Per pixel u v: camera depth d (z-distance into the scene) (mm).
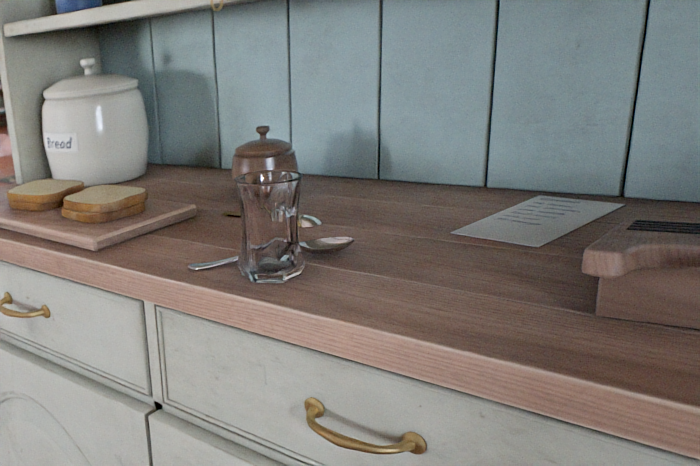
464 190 930
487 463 581
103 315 940
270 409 754
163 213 950
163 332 854
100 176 1244
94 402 980
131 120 1229
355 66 1017
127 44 1356
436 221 822
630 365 476
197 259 804
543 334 532
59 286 1003
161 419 879
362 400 659
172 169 1318
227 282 722
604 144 813
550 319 554
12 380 1154
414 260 713
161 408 902
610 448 506
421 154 980
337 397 680
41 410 1121
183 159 1332
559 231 733
